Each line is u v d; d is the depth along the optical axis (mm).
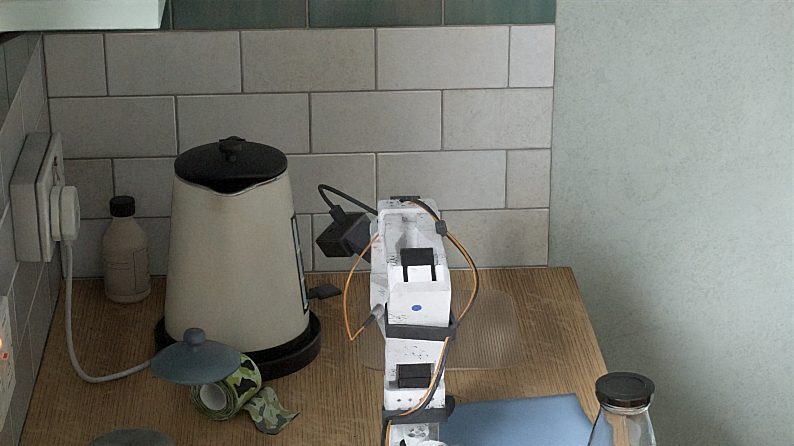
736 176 2155
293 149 2101
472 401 1871
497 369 1933
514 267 2178
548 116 2103
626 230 2174
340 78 2071
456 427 1820
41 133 1905
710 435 2292
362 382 1909
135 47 2042
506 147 2115
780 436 2299
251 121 2085
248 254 1870
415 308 1556
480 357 1955
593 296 2206
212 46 2047
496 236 2159
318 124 2091
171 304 1923
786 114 2127
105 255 2066
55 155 1860
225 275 1872
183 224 1879
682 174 2150
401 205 1664
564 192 2150
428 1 2041
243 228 1859
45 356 1965
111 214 2056
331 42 2053
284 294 1906
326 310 2068
